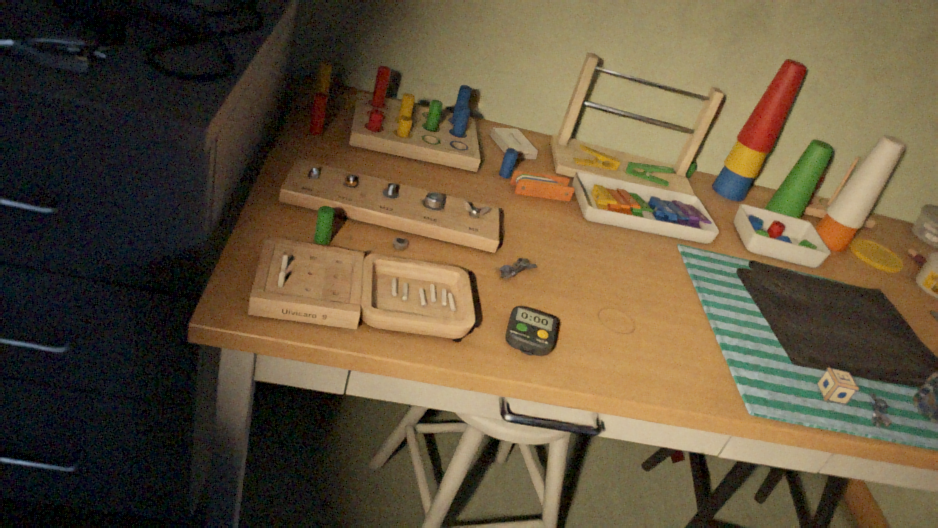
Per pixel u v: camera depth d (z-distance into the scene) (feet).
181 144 2.708
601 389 2.898
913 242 5.061
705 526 4.954
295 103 4.240
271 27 3.667
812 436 3.032
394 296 2.946
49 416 3.669
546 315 3.097
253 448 5.152
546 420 3.119
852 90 4.776
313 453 5.255
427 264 3.104
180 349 3.432
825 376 3.239
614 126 4.879
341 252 3.008
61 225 3.016
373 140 3.966
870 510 6.041
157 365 3.487
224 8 3.706
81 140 2.796
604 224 4.046
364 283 2.882
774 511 6.015
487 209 3.556
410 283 3.045
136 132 2.675
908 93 4.800
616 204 4.170
